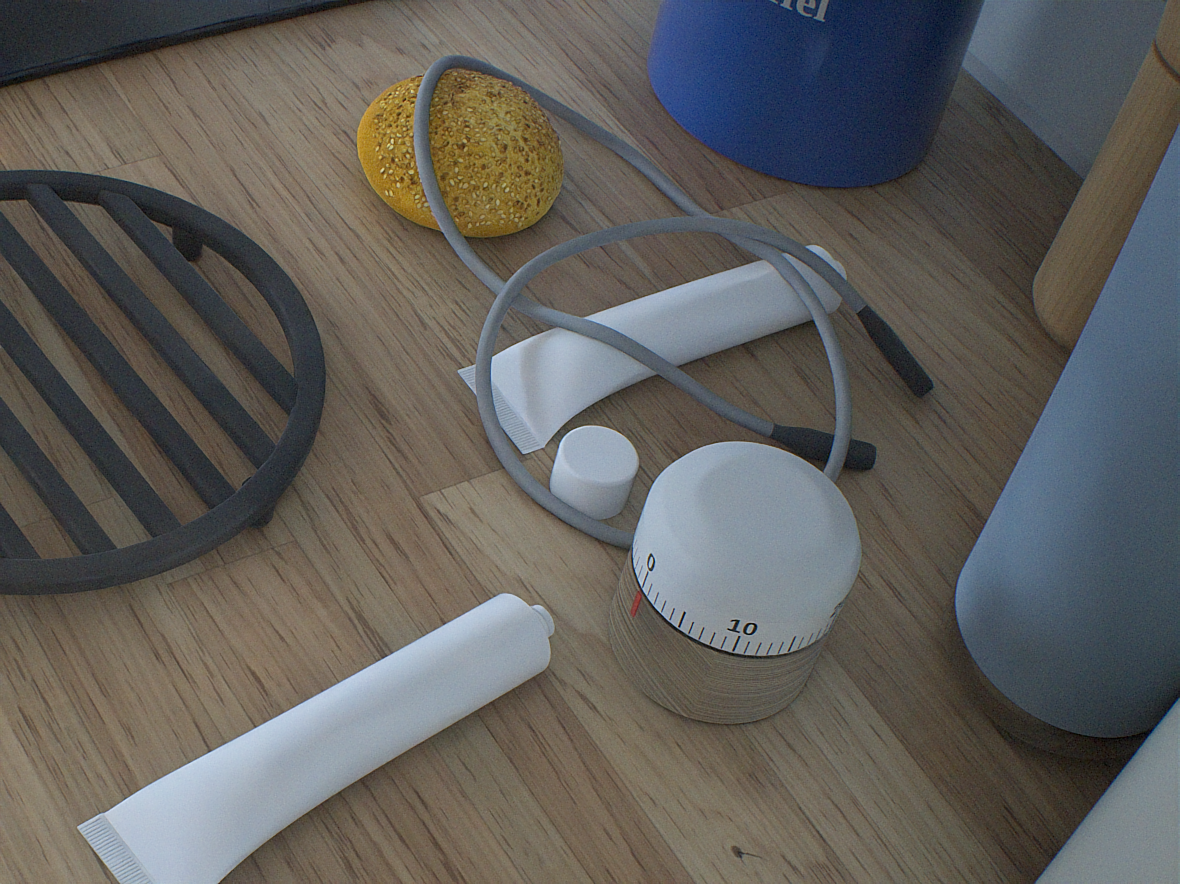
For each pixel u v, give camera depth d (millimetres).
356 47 761
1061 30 739
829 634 589
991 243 717
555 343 637
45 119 719
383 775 546
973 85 784
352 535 601
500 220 678
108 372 613
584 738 558
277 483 588
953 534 619
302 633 575
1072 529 506
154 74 740
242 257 651
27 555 564
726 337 648
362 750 527
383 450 624
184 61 747
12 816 529
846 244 708
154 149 711
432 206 666
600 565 600
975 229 721
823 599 525
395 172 680
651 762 554
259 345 625
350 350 652
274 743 522
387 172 683
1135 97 617
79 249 649
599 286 681
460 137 674
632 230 663
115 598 579
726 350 666
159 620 575
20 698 554
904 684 578
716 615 528
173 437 597
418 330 660
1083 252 657
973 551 569
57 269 667
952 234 718
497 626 550
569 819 540
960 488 632
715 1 697
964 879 534
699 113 730
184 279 642
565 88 754
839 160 716
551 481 616
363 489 613
